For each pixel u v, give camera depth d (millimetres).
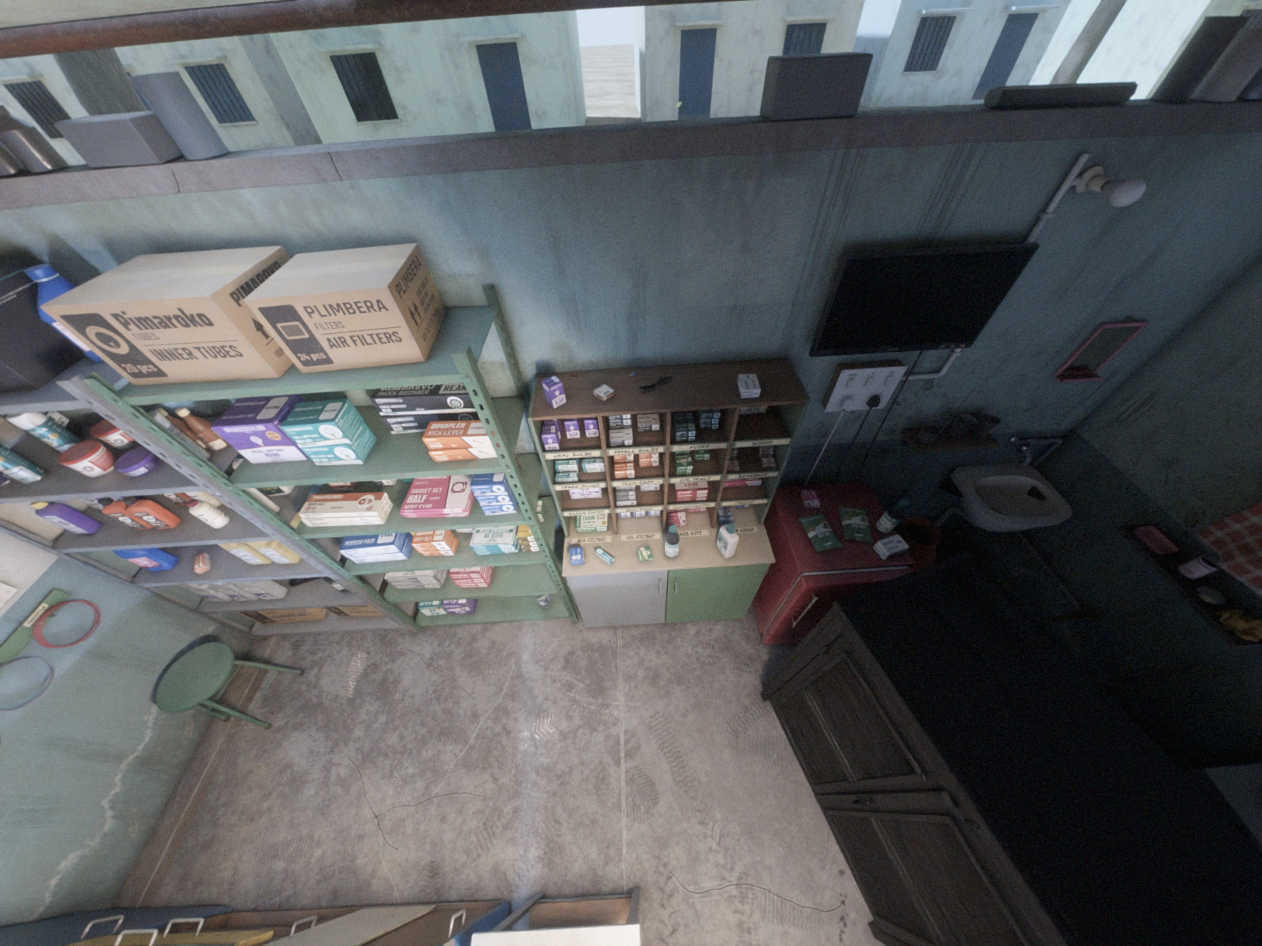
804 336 1355
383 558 1739
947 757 903
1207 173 1028
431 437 1206
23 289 1002
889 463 1911
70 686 1550
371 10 710
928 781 978
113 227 1002
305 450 1231
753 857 1648
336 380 981
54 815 1476
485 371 1399
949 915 1105
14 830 1374
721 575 1804
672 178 990
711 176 991
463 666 2195
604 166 965
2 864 1340
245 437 1213
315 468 1277
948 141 956
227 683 2038
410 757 1926
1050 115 925
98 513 1596
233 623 2176
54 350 1053
